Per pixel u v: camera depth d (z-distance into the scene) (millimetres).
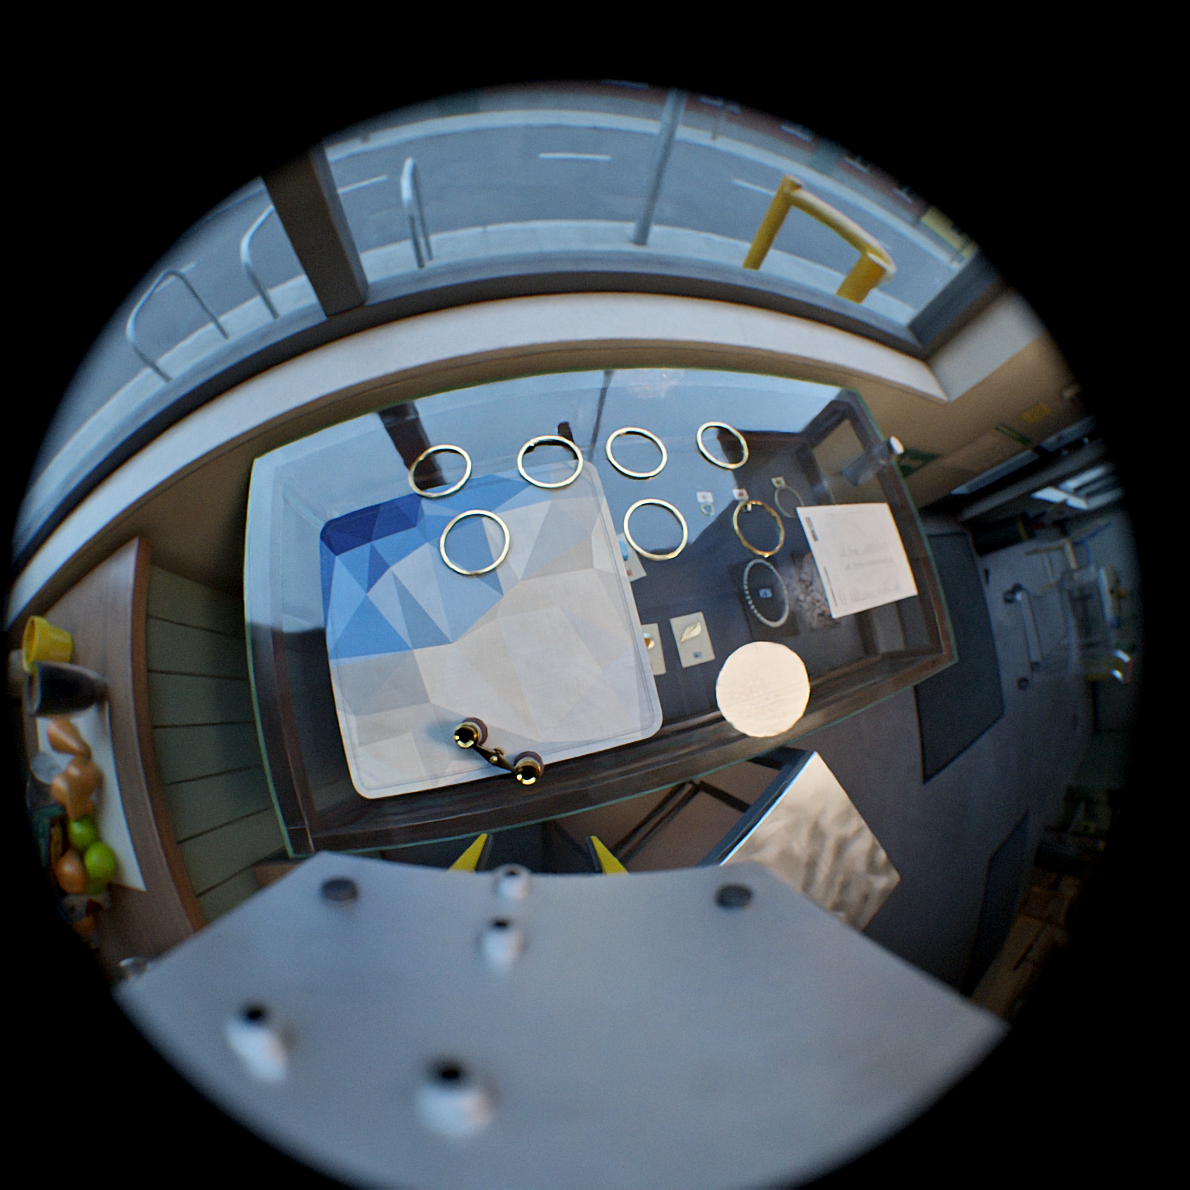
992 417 490
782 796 381
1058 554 1986
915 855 1369
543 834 953
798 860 375
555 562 367
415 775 333
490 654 352
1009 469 1056
